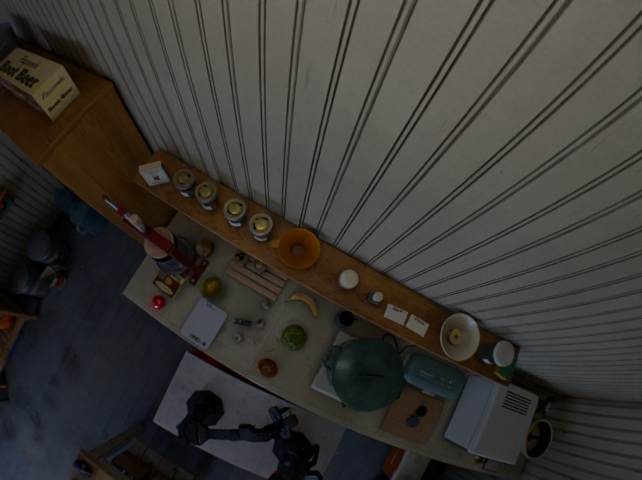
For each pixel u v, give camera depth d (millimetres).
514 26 221
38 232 1775
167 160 1015
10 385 1519
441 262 733
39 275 1817
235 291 1429
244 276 1446
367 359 1102
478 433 1091
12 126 598
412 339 940
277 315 1425
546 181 357
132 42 519
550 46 214
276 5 329
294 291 1482
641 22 133
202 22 404
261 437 935
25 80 528
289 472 734
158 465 1654
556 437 1246
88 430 1612
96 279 2072
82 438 1569
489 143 365
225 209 883
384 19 289
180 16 405
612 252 372
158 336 2035
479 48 263
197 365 1398
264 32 381
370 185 607
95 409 1697
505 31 231
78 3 446
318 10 313
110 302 2038
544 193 376
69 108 655
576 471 959
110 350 1905
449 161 435
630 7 131
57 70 556
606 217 332
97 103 706
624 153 245
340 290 960
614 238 350
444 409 1376
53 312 1878
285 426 1006
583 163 296
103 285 2070
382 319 948
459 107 345
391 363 1115
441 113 368
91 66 704
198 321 1327
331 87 424
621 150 246
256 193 945
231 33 404
